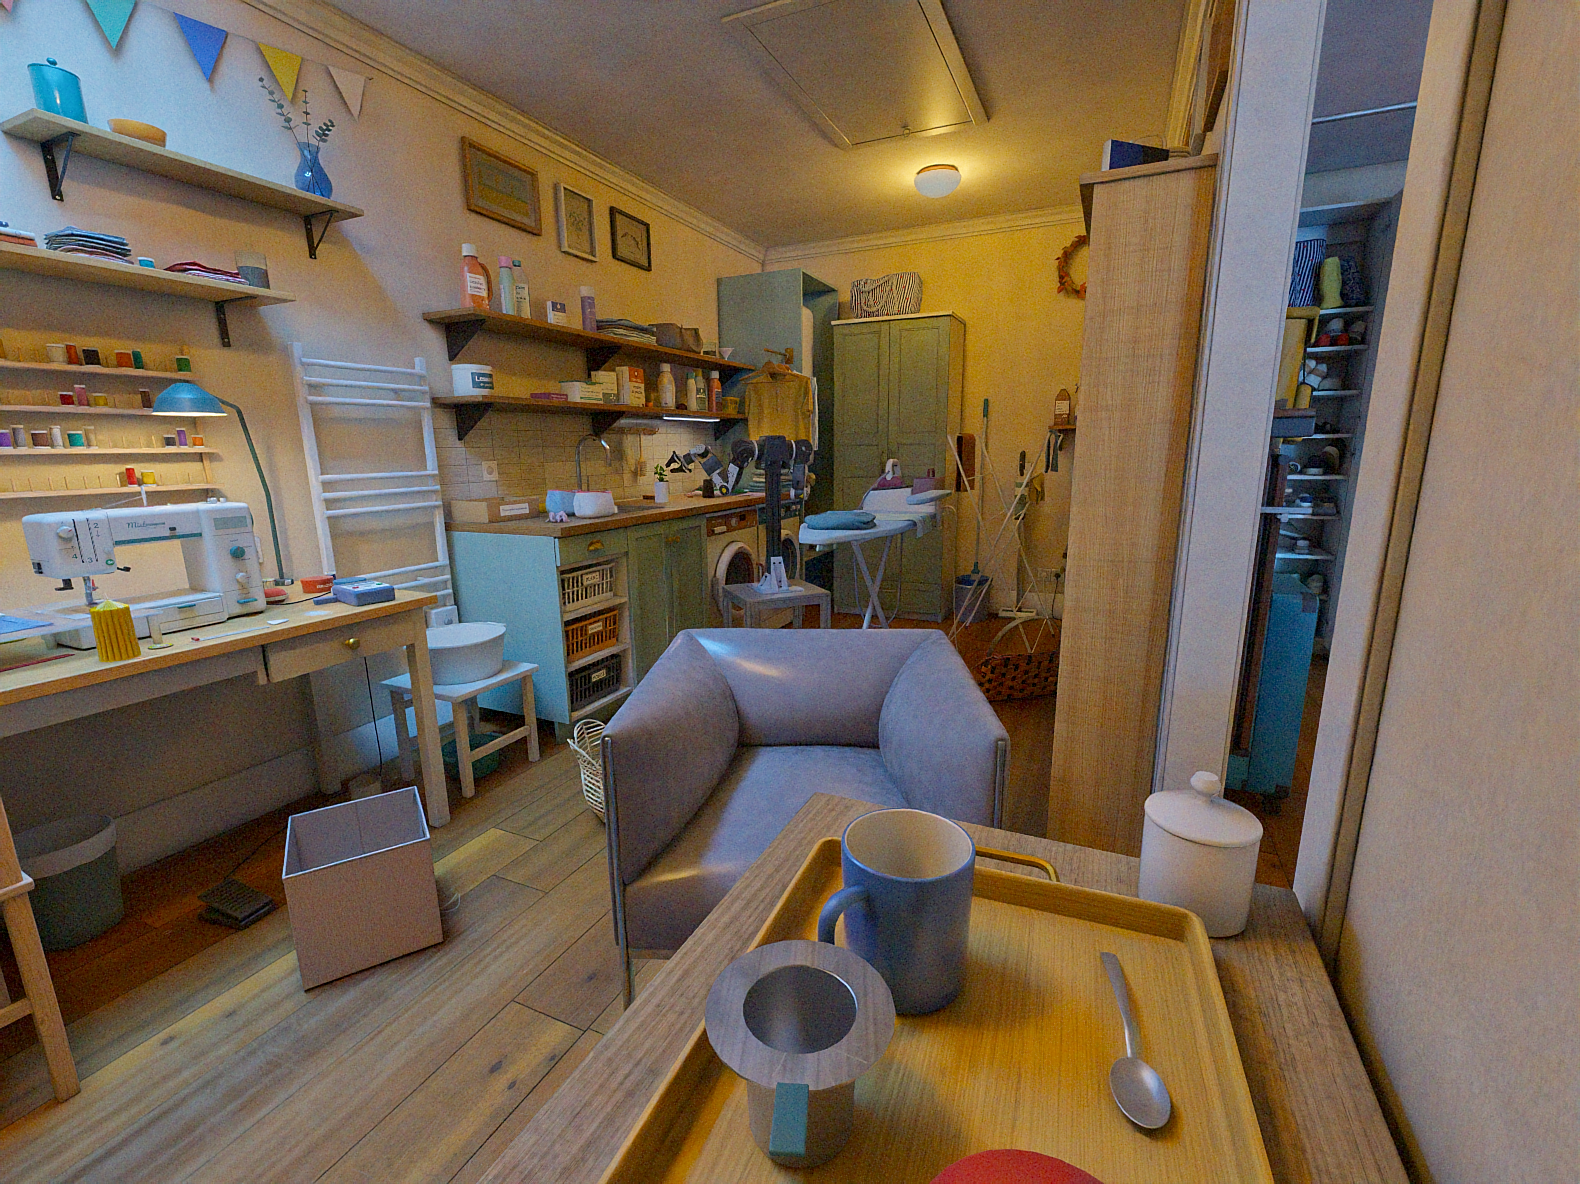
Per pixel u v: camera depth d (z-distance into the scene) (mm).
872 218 4481
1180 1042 394
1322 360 3947
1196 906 480
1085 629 1823
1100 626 1806
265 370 2254
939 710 1335
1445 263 401
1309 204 3848
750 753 1662
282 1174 1170
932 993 409
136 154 1829
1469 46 380
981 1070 378
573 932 1748
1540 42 336
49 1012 1277
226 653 1664
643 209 3919
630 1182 312
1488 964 315
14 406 1701
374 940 1623
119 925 1795
